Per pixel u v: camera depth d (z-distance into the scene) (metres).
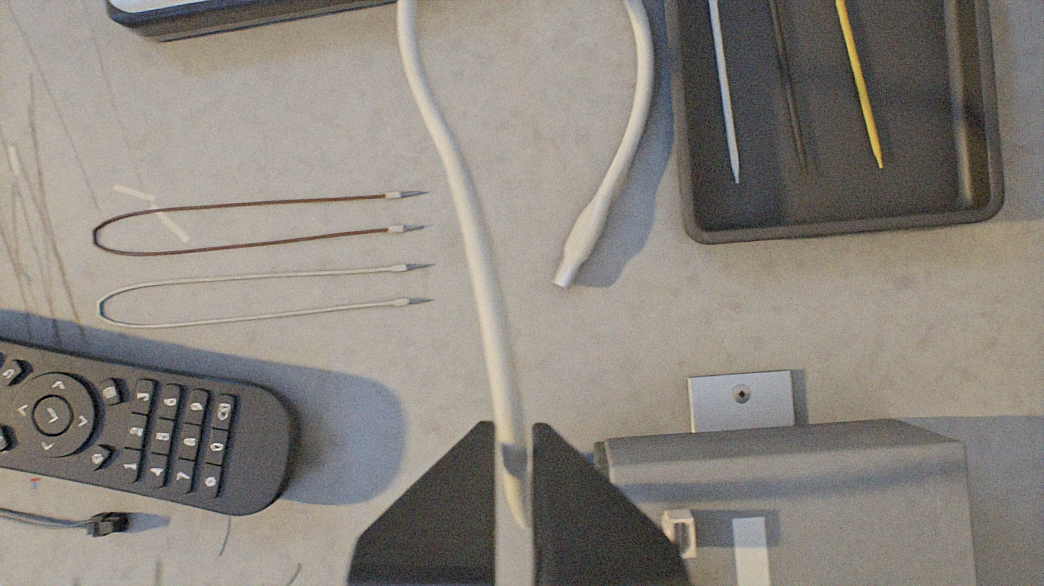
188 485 0.317
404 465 0.335
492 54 0.336
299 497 0.337
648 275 0.331
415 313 0.336
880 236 0.327
